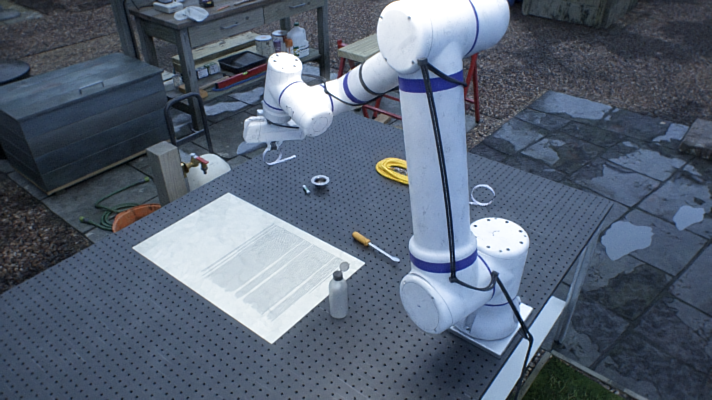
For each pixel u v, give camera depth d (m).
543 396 2.184
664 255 2.906
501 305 1.384
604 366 2.315
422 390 1.325
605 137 4.005
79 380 1.355
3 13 6.585
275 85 1.538
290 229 1.856
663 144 3.911
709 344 2.409
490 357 1.405
